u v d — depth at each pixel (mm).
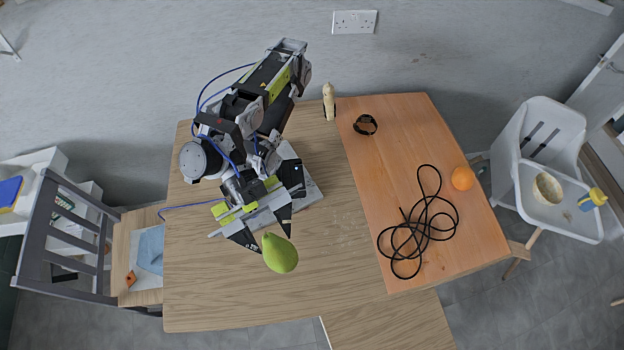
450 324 1188
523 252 1096
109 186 1213
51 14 491
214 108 974
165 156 1133
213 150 413
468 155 1680
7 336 941
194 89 876
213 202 732
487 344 1114
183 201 730
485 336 1139
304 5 704
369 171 797
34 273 508
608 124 2178
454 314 1216
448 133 895
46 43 547
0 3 397
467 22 816
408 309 834
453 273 630
